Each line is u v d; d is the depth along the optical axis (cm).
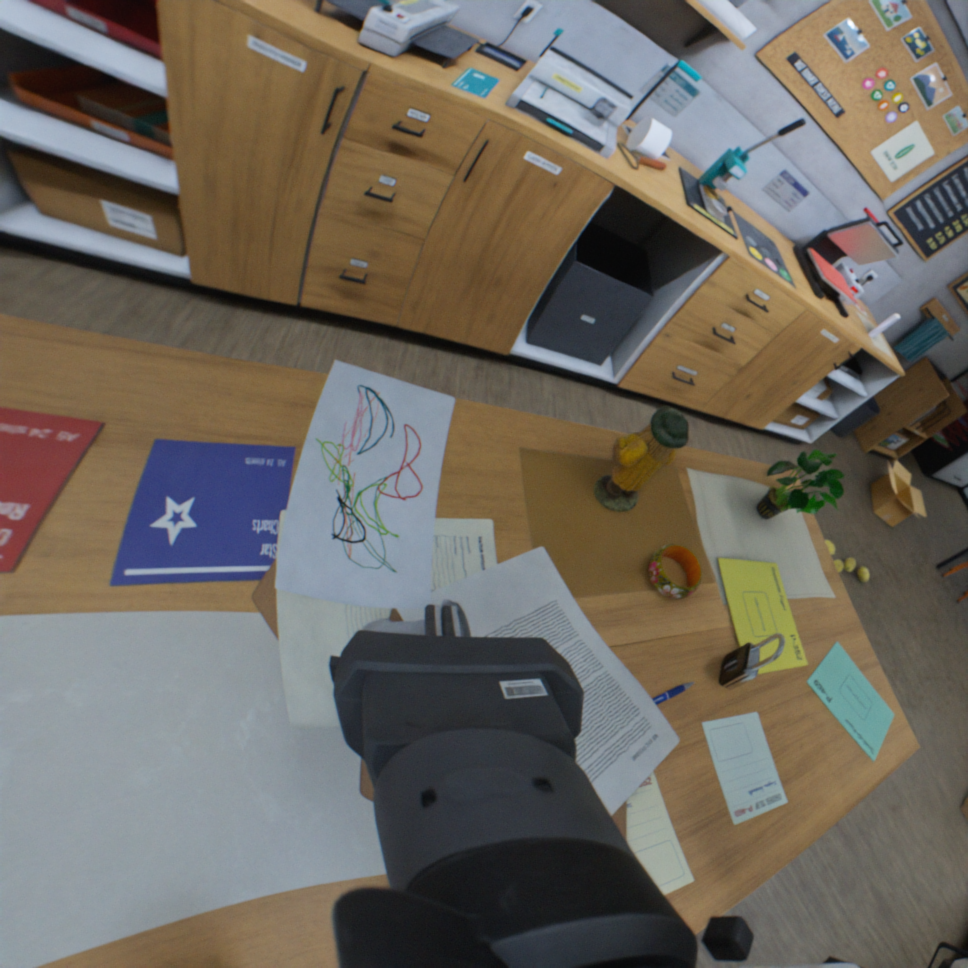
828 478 83.8
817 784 61.6
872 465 396.6
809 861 137.7
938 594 375.0
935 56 138.4
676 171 125.5
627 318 144.5
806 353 210.1
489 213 70.6
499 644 13.1
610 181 90.1
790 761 60.0
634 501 58.3
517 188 71.1
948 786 238.2
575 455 52.6
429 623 12.4
